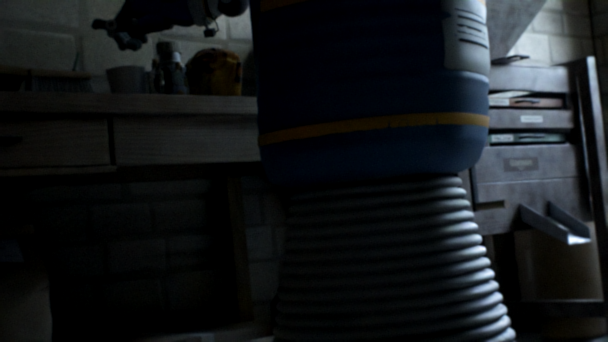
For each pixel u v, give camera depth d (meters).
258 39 1.621
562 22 4.520
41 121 2.035
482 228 2.922
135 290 2.836
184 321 2.937
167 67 2.519
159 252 2.904
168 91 2.513
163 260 2.910
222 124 2.358
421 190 1.616
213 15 2.300
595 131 3.317
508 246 4.047
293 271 1.649
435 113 1.562
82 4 2.829
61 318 2.670
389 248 1.566
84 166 2.123
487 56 1.729
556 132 3.637
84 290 2.726
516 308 3.603
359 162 1.558
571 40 4.549
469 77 1.624
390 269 1.565
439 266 1.583
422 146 1.563
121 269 2.811
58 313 2.665
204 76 2.398
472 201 2.775
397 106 1.540
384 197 1.588
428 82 1.557
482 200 2.938
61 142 2.060
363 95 1.536
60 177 2.141
